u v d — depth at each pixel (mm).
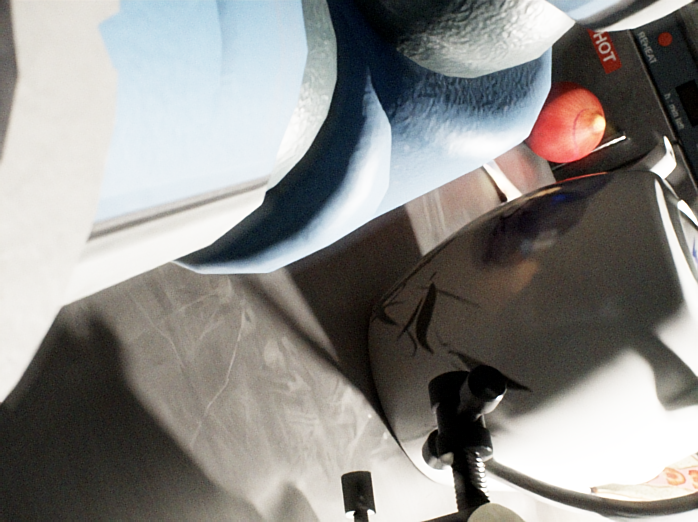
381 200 70
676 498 311
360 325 416
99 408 262
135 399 276
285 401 342
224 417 308
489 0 53
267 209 60
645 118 1887
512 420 361
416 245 509
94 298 277
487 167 670
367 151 59
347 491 272
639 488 605
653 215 351
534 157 823
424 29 55
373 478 375
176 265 318
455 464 259
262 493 310
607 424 349
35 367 248
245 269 63
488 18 54
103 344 273
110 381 270
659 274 339
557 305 348
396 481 390
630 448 356
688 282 341
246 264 62
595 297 343
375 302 438
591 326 342
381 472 382
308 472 337
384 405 401
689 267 349
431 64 58
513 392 357
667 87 1863
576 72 1944
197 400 300
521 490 360
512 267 363
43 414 244
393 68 58
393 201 71
